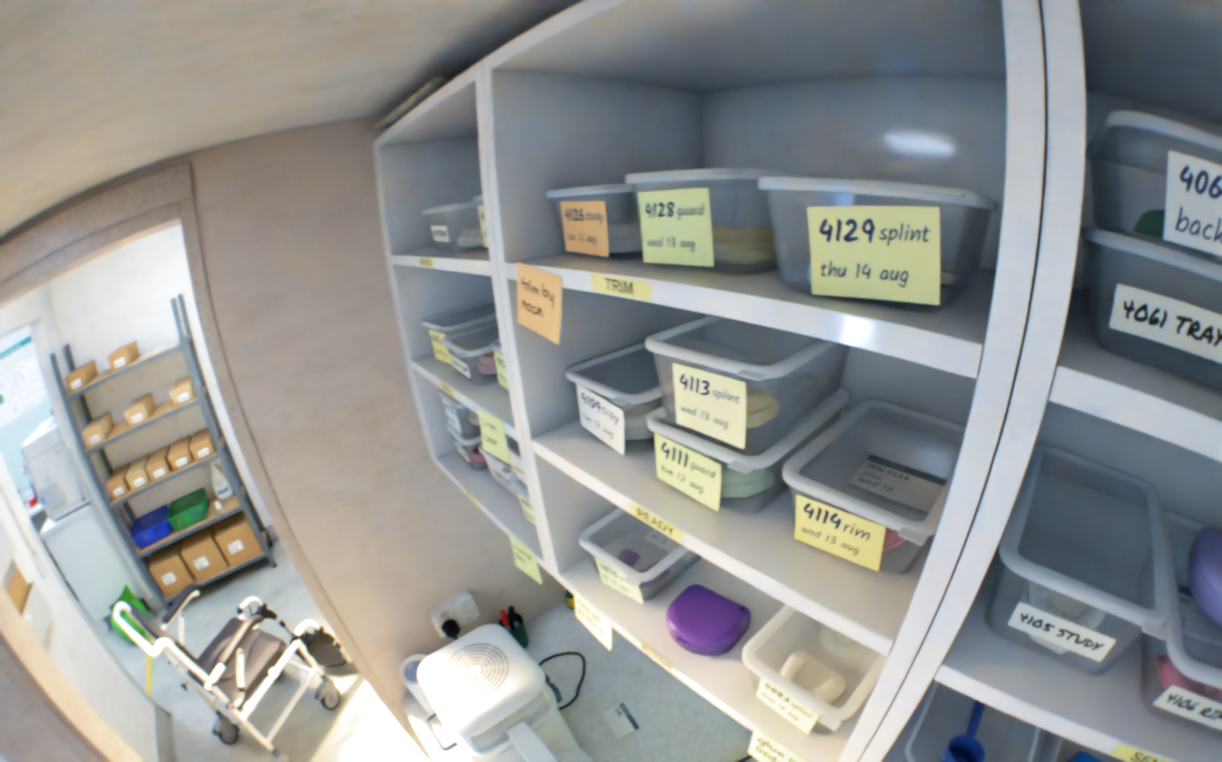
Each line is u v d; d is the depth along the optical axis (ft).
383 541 2.878
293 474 2.318
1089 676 0.669
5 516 1.711
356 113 1.907
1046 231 0.475
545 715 2.407
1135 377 0.484
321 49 0.992
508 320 1.522
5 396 3.869
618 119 1.548
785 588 1.034
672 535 1.268
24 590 1.714
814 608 0.990
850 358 1.783
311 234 2.063
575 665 3.690
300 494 2.374
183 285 6.179
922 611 0.793
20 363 4.263
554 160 1.429
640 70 1.361
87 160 0.714
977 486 0.656
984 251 1.295
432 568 3.223
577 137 1.459
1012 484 0.613
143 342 5.725
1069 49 0.351
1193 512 0.957
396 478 2.861
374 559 2.849
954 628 0.750
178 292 6.127
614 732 3.118
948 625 0.758
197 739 4.088
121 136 0.760
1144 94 0.685
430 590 3.247
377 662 2.993
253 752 4.339
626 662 3.728
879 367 1.708
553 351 1.665
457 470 2.749
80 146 0.589
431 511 3.118
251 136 1.606
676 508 1.315
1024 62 0.402
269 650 4.613
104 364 5.050
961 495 0.680
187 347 5.945
